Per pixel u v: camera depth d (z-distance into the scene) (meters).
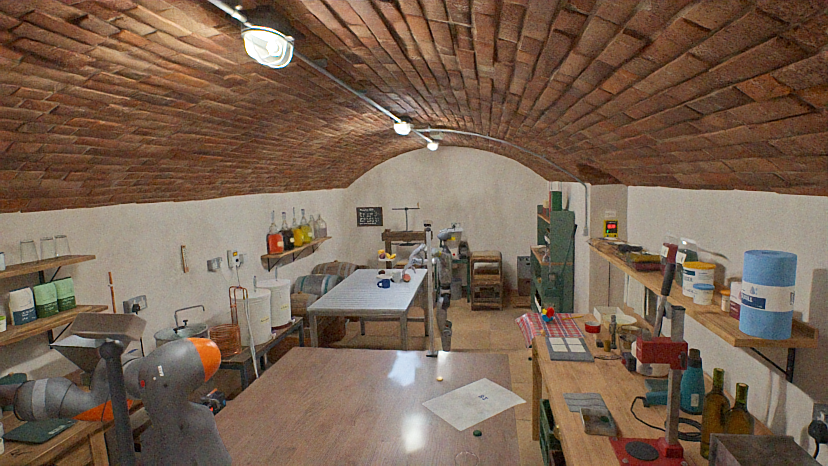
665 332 2.166
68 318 2.025
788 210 1.249
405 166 6.762
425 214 6.803
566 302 4.533
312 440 1.494
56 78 1.415
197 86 1.848
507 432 1.498
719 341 1.653
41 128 1.650
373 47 1.580
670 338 1.312
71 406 1.368
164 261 2.982
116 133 1.982
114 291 2.566
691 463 1.304
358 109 2.975
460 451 1.403
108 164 2.185
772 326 1.086
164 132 2.214
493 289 5.990
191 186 3.087
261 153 3.336
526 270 6.227
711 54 0.837
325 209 6.018
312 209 5.569
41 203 2.088
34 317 2.001
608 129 1.832
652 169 2.024
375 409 1.688
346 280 4.473
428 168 6.703
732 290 1.272
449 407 1.680
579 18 0.940
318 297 4.375
